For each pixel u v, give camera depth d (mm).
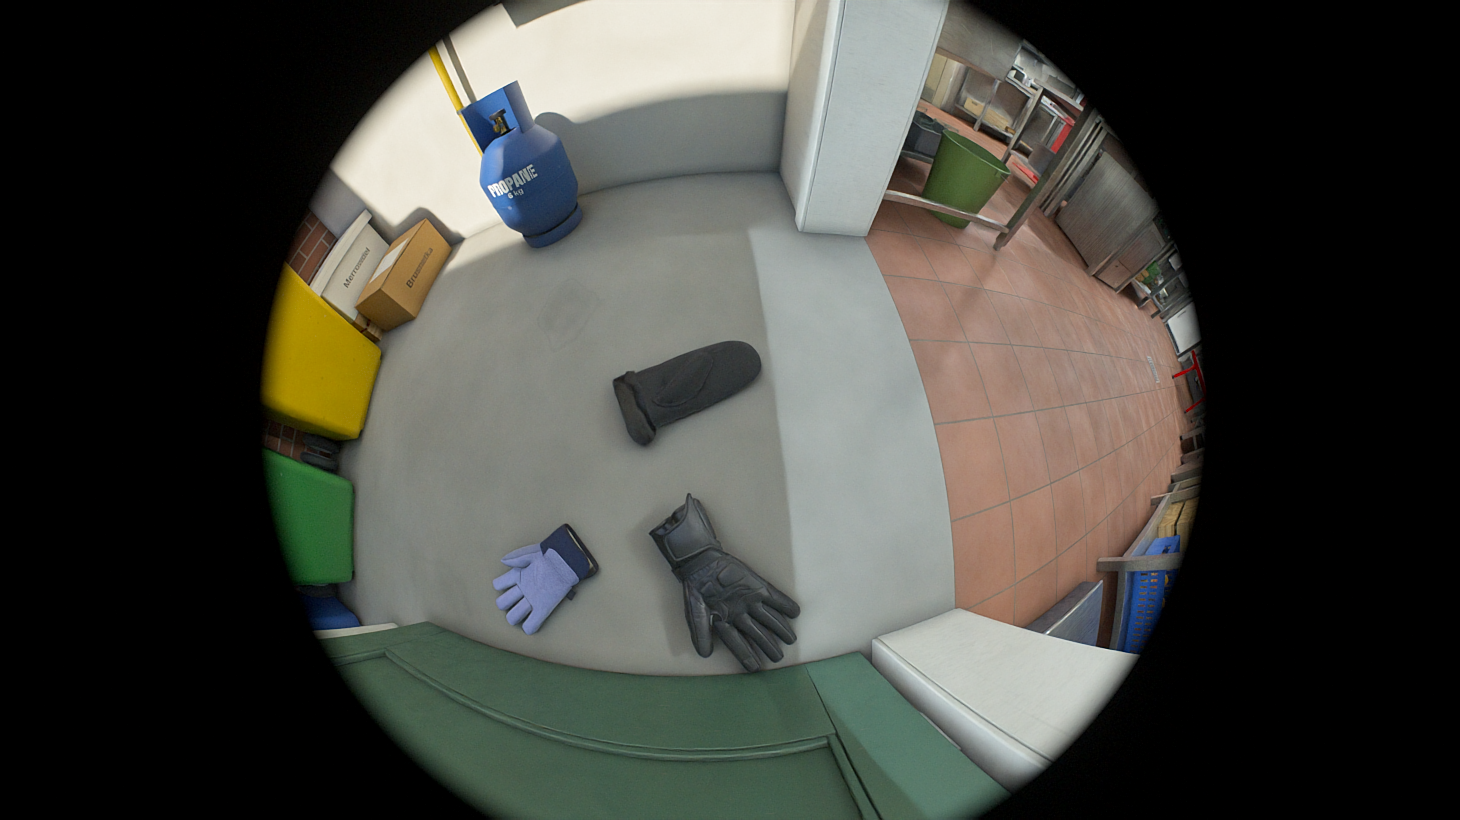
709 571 405
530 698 237
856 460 499
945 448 502
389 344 631
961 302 626
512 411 534
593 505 476
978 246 724
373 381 572
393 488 464
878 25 165
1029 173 1284
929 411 527
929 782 79
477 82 265
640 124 597
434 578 401
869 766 127
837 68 271
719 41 366
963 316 610
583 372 559
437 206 588
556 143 475
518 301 635
